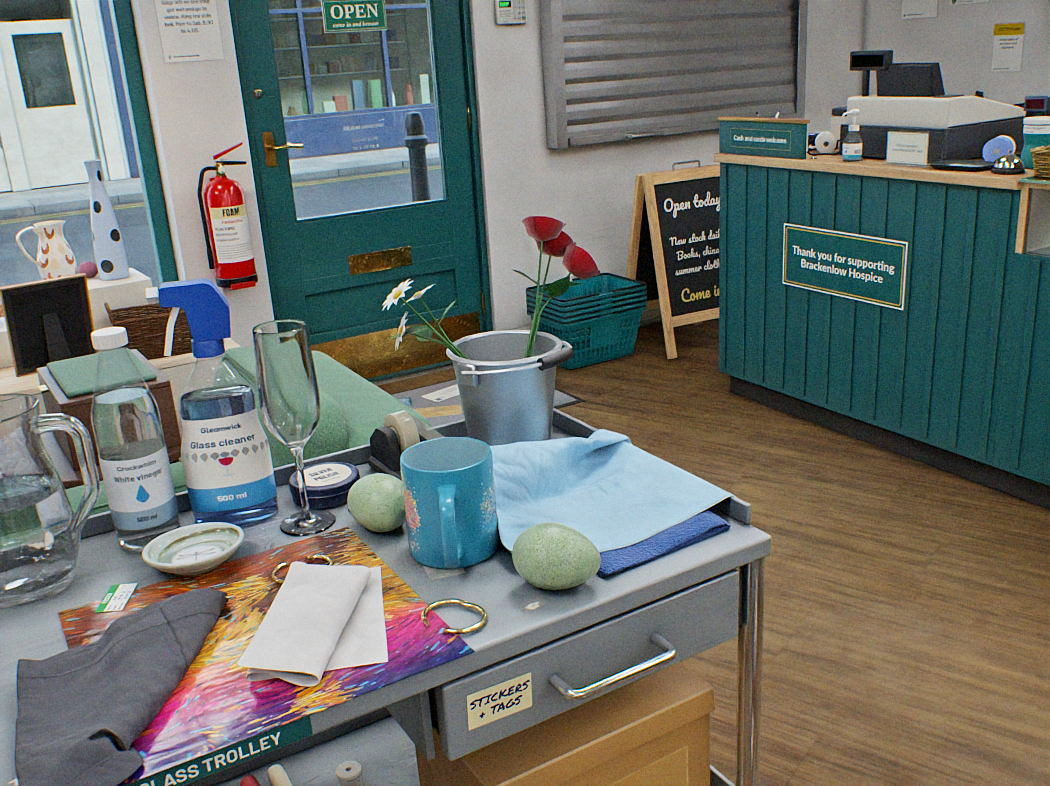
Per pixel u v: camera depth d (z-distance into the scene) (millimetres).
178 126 3565
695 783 1051
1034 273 2641
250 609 887
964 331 2868
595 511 1019
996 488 2944
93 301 3239
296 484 1083
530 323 4560
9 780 689
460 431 1253
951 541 2672
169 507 1008
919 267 2961
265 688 773
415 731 852
